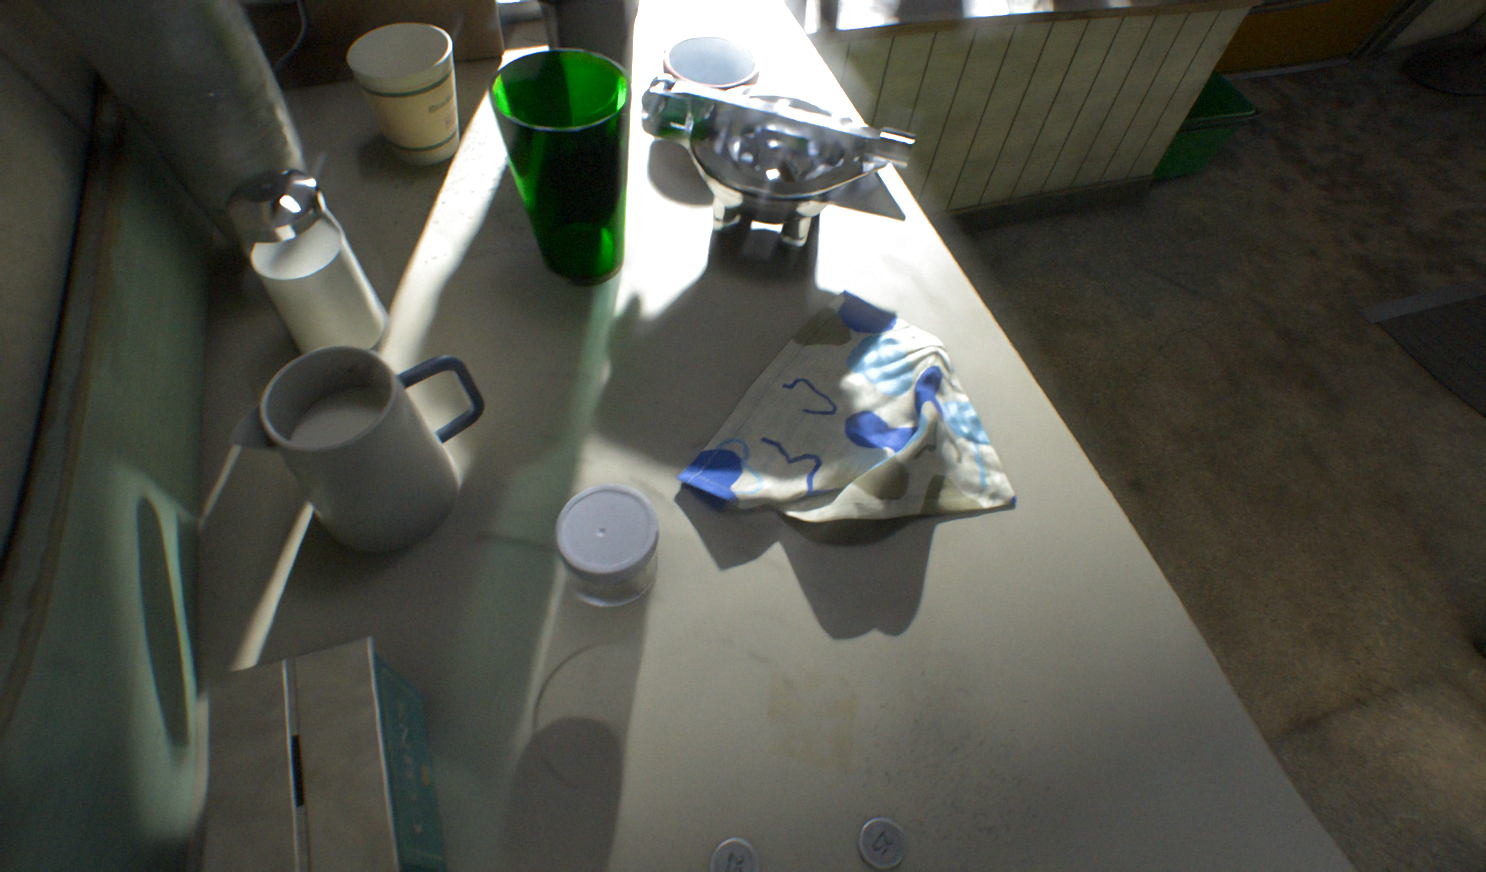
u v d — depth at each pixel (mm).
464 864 377
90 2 391
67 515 339
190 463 470
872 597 472
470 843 383
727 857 388
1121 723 441
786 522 495
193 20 409
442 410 522
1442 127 2463
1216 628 1443
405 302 571
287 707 328
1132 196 2091
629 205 648
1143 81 1748
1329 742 1336
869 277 624
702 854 389
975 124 1696
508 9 770
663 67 694
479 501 487
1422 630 1472
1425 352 1893
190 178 479
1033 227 2029
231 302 559
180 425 468
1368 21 2557
